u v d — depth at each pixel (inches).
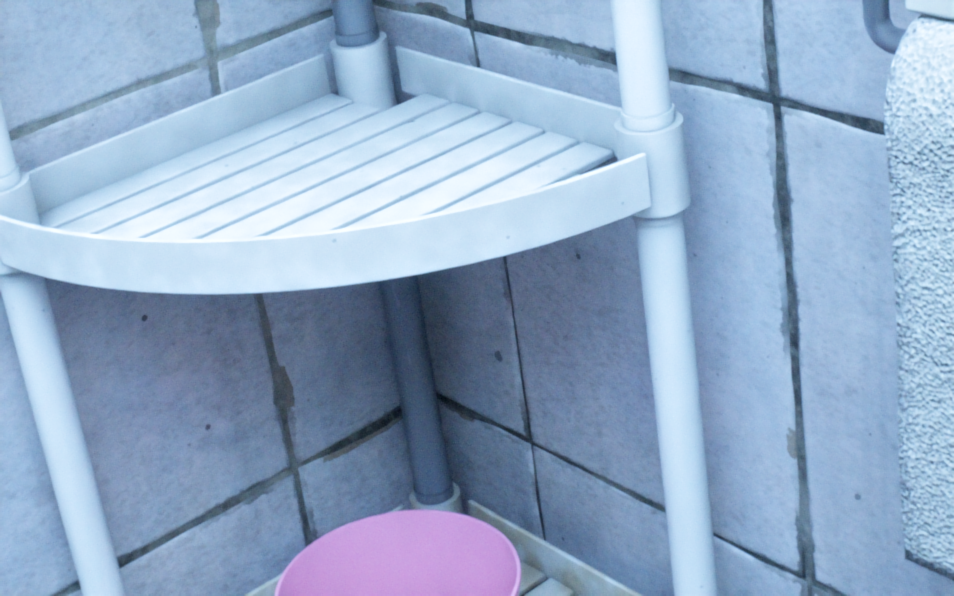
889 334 29.13
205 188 33.28
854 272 29.32
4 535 35.00
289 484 39.55
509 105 34.23
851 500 31.24
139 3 34.75
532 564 39.34
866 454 30.54
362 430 40.71
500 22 34.84
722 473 33.97
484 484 41.31
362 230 28.51
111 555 34.80
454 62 35.29
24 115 33.59
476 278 38.61
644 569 37.20
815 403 31.17
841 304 29.82
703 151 31.34
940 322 24.14
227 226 31.66
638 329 34.58
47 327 32.84
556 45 33.74
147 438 36.82
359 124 35.24
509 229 28.90
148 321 36.29
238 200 32.50
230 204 32.38
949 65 22.90
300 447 39.56
